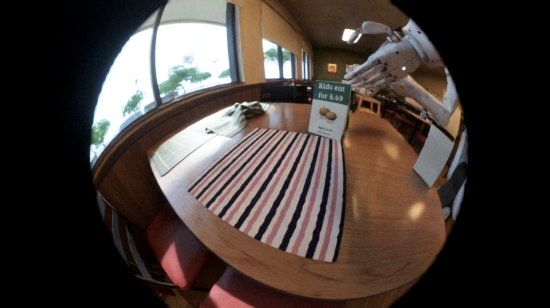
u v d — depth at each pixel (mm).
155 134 430
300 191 170
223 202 157
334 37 2484
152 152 324
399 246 59
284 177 196
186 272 155
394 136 303
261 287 172
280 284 67
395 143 263
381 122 421
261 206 152
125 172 225
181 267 162
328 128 289
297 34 2065
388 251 64
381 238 84
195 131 425
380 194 140
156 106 422
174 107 508
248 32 812
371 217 115
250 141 307
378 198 136
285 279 72
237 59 941
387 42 62
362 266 65
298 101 2253
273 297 143
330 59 4192
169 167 228
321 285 60
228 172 212
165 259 154
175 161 249
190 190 173
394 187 142
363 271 58
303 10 1141
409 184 134
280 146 277
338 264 77
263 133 342
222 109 745
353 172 191
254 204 155
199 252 242
